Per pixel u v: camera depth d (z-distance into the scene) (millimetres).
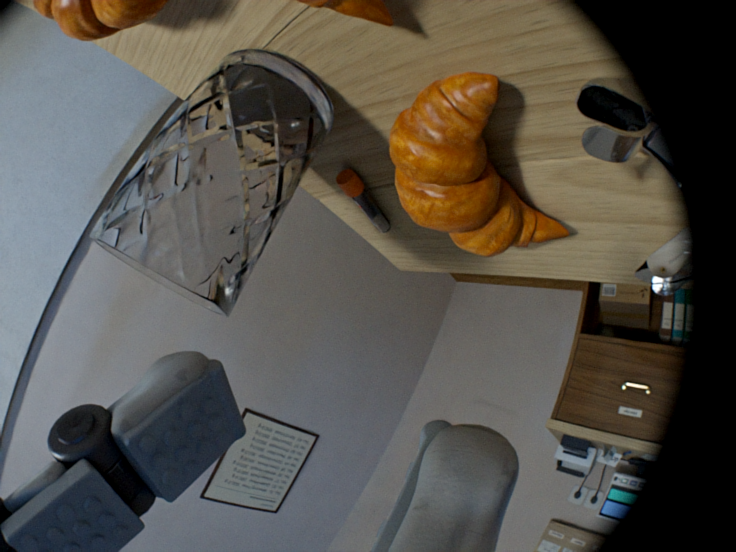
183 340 1343
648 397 682
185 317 1342
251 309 1481
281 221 1524
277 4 148
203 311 1378
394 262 407
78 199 1059
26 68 862
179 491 52
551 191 175
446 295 2145
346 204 336
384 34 142
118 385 1216
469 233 195
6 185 907
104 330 1184
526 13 88
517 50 109
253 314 1487
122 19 137
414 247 348
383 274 1843
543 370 1453
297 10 148
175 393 53
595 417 835
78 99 1004
